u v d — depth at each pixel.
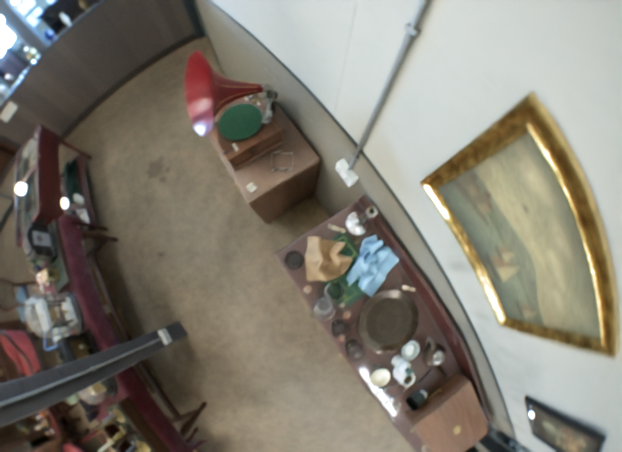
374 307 0.980
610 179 0.135
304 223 1.995
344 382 1.763
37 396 0.351
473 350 0.810
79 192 1.839
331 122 0.925
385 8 0.333
